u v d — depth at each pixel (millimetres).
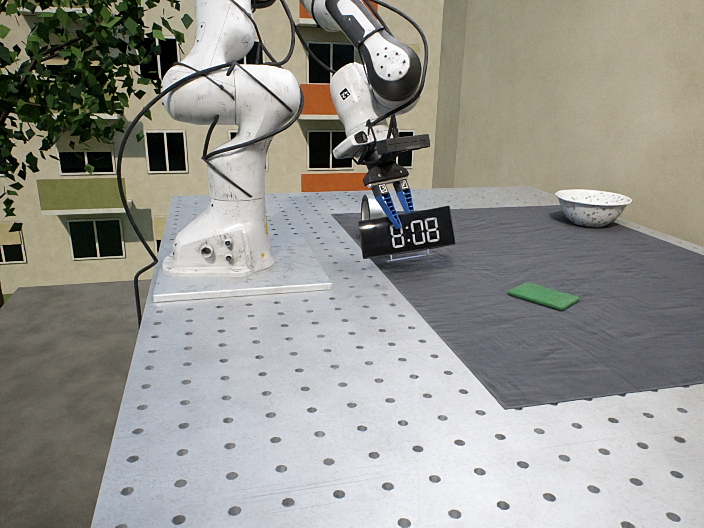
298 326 922
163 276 1091
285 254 1239
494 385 756
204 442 629
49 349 2321
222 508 534
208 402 705
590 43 1855
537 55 2152
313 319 949
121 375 2136
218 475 578
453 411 697
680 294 1094
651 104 1617
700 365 822
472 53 2669
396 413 690
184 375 766
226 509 533
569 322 957
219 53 1042
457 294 1070
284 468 597
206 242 1095
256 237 1120
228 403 704
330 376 772
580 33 1901
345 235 1448
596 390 750
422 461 606
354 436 645
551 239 1450
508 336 901
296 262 1188
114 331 2493
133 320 2607
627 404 720
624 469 600
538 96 2162
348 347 855
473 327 930
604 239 1460
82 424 1837
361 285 1107
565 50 1985
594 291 1100
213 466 591
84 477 1599
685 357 845
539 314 987
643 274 1203
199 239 1093
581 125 1924
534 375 784
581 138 1929
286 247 1289
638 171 1681
